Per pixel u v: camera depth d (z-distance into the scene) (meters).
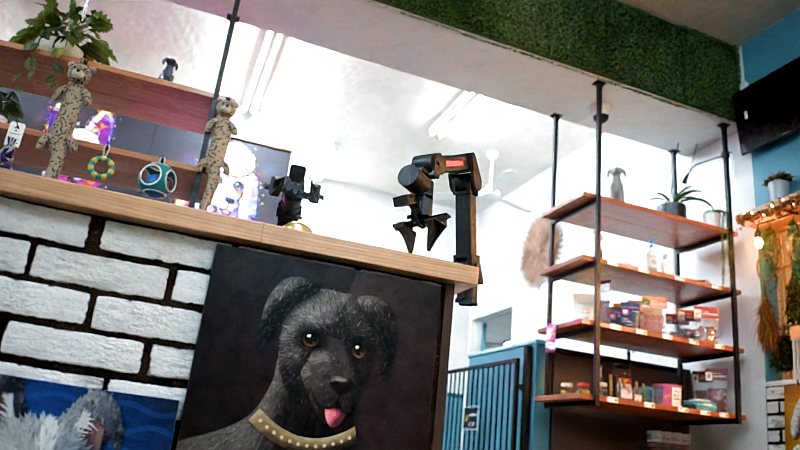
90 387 1.259
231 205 5.823
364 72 5.371
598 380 3.486
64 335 1.266
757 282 4.037
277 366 1.376
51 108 5.473
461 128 6.105
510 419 4.135
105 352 1.285
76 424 1.212
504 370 4.173
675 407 3.654
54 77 2.882
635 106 4.287
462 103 5.509
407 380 1.472
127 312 1.320
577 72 3.988
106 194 1.331
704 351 3.994
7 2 4.850
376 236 7.572
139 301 1.339
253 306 1.391
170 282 1.371
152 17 4.926
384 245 7.579
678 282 3.944
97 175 2.811
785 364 3.769
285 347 1.393
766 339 3.809
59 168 2.769
